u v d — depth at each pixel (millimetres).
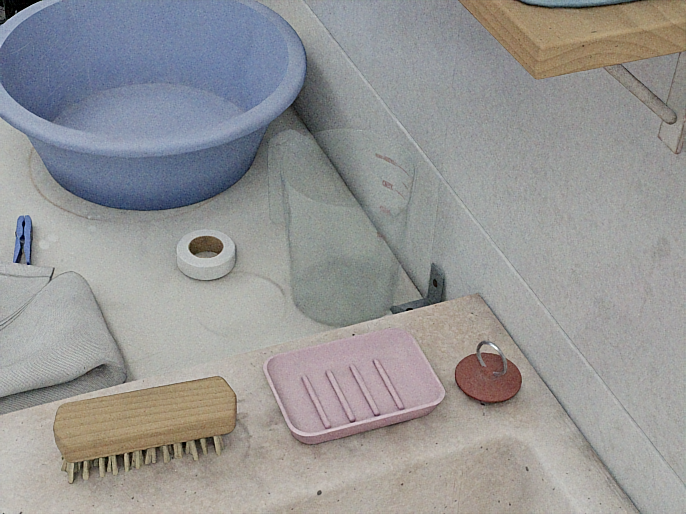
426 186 1085
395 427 905
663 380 793
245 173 1267
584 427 907
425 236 1112
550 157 867
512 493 934
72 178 1190
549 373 941
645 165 758
